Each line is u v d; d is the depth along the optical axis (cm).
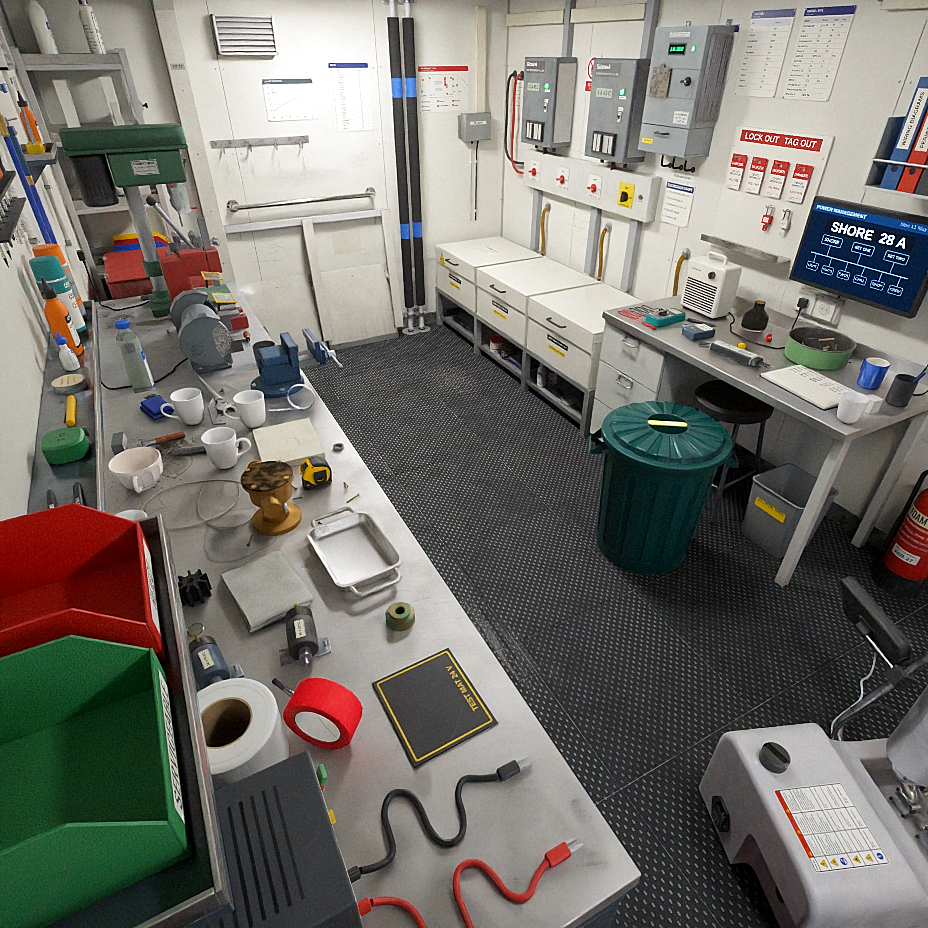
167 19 313.5
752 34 256.1
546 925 76.5
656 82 286.2
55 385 128.4
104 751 52.6
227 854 71.4
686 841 169.3
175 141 234.1
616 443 229.9
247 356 227.6
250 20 331.3
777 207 266.1
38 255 152.2
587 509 291.4
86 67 277.8
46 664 51.0
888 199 227.4
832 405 215.0
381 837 85.1
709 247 305.4
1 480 89.6
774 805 142.6
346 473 157.9
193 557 131.8
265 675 107.0
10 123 210.8
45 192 246.6
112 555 70.8
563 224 405.1
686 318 287.4
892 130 199.5
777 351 256.2
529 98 377.0
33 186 191.9
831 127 238.5
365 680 106.2
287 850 71.8
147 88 329.6
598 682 211.8
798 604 241.6
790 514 248.3
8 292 127.8
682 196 311.1
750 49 258.6
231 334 245.1
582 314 331.8
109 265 298.2
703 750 191.3
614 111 317.2
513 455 330.0
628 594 246.0
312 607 120.1
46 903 41.2
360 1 354.9
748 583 251.0
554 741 193.8
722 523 282.8
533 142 385.4
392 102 383.6
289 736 97.5
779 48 247.7
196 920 42.8
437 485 307.3
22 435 106.9
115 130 223.9
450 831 85.7
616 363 300.6
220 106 349.2
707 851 167.2
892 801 166.9
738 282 278.8
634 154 321.7
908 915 133.8
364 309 446.0
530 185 414.3
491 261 414.4
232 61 341.1
